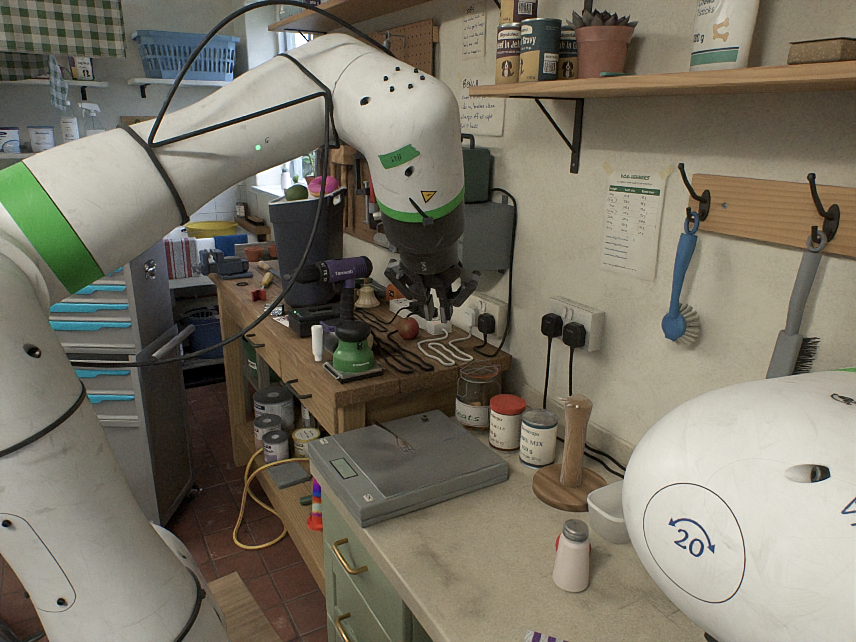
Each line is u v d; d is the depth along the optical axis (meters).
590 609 0.943
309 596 2.027
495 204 1.583
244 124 0.625
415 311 1.849
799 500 0.229
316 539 1.978
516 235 1.575
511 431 1.362
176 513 2.439
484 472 1.232
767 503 0.236
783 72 0.733
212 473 2.718
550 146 1.416
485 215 1.525
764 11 0.959
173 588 0.523
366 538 1.114
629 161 1.228
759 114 0.989
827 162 0.912
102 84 3.072
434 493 1.181
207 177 0.618
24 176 0.539
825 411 0.254
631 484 0.290
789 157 0.958
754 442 0.252
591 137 1.305
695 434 0.270
